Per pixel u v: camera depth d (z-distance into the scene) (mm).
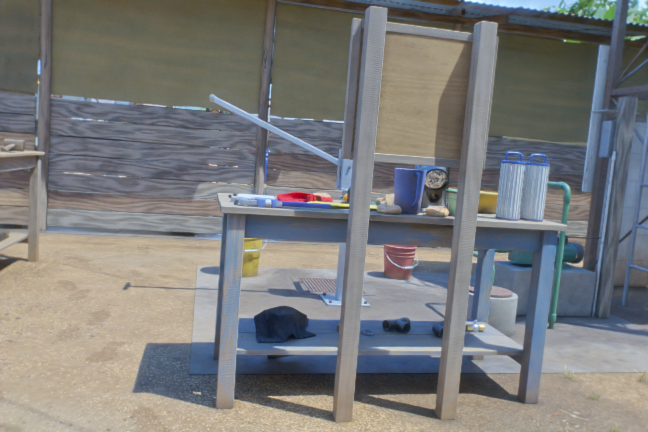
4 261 4111
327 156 3563
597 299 3810
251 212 1992
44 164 5402
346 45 5887
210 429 1915
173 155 5663
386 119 2001
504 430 2074
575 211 6643
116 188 5593
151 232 5892
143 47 5498
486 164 6349
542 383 2562
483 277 2738
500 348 2376
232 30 5645
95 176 5541
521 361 2361
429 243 2175
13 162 3603
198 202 5767
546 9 21776
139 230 5961
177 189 5711
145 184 5644
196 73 5624
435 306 3764
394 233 2142
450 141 2059
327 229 2088
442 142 2053
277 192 5916
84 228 5815
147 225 5693
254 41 5700
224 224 2460
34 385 2143
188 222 5771
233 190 5823
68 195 5513
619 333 3459
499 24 6159
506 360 2815
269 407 2112
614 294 4615
